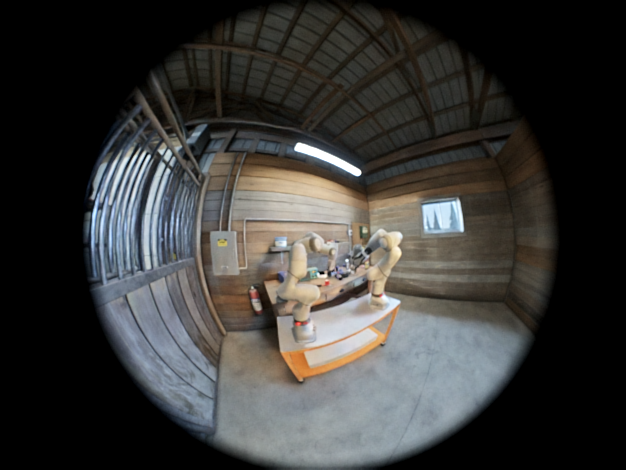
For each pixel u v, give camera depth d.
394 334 0.813
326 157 1.304
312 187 1.768
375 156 2.437
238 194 1.089
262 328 1.083
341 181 2.199
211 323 0.503
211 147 0.747
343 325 0.602
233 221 1.062
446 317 0.500
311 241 0.702
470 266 0.520
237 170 1.037
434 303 0.975
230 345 0.500
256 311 0.999
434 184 1.178
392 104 0.676
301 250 0.651
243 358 0.407
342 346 0.664
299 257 0.624
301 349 0.375
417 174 1.470
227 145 0.860
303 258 0.638
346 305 0.888
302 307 0.533
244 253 1.137
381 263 0.750
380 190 2.384
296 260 0.613
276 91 0.708
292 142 1.683
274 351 0.694
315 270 1.426
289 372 0.417
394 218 2.141
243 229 1.145
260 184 1.270
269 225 1.356
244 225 1.135
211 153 0.788
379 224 2.493
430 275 1.322
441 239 1.181
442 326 0.422
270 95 0.783
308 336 0.461
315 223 1.772
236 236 1.084
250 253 1.186
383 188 2.301
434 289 1.163
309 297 0.537
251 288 1.049
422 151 1.159
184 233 0.447
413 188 1.638
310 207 1.733
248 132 1.148
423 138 1.034
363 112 1.187
